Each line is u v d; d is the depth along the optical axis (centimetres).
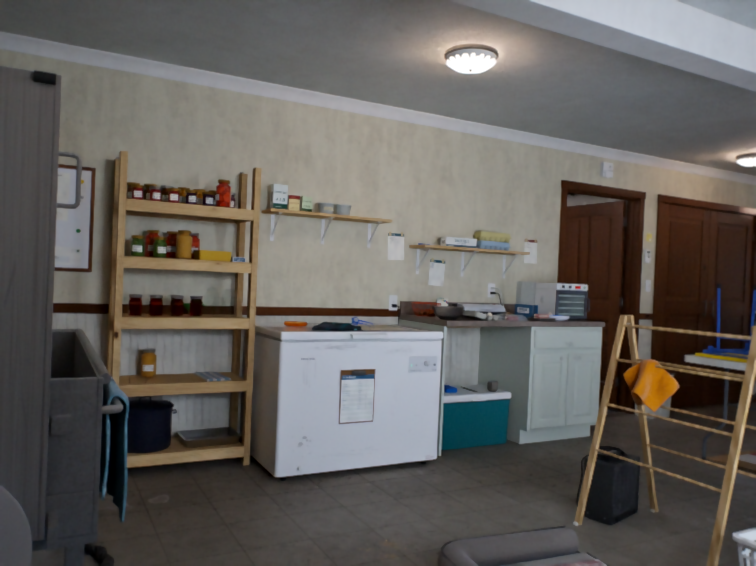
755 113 438.4
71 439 141.6
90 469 143.6
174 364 398.2
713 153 569.3
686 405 635.5
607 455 323.0
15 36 347.8
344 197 450.4
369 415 378.0
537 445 462.2
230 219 408.8
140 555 257.4
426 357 396.3
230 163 411.3
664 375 297.7
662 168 608.0
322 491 343.4
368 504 326.7
